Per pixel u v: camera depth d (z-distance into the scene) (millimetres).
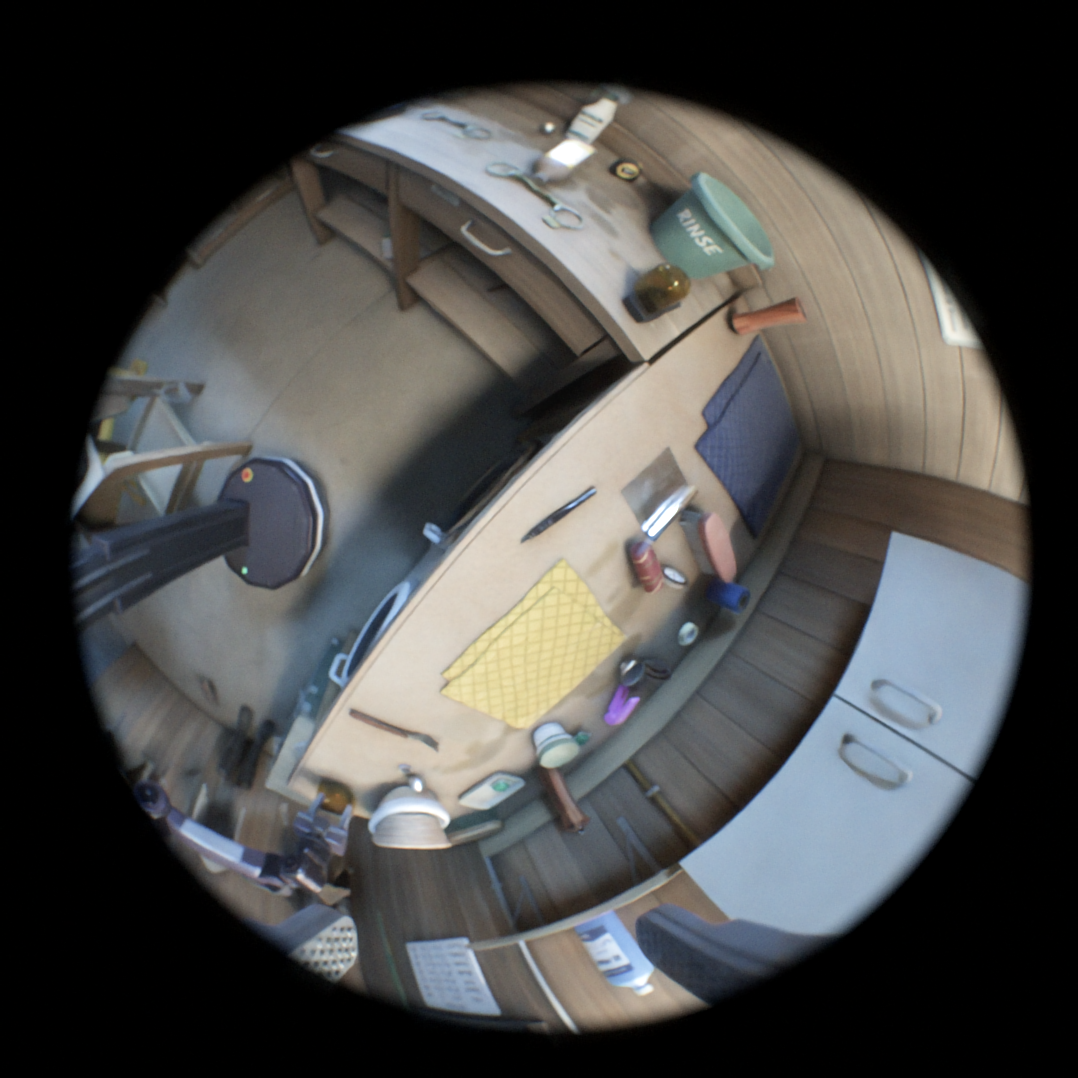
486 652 444
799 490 709
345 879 543
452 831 535
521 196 225
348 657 834
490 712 484
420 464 1105
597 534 478
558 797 516
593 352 535
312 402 818
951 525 219
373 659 380
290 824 710
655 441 475
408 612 387
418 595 387
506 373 912
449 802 535
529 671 491
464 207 257
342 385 855
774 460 648
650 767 563
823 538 584
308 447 871
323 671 874
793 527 666
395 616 401
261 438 746
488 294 771
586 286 341
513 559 432
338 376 833
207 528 420
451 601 410
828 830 123
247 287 375
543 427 937
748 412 552
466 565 405
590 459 436
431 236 573
